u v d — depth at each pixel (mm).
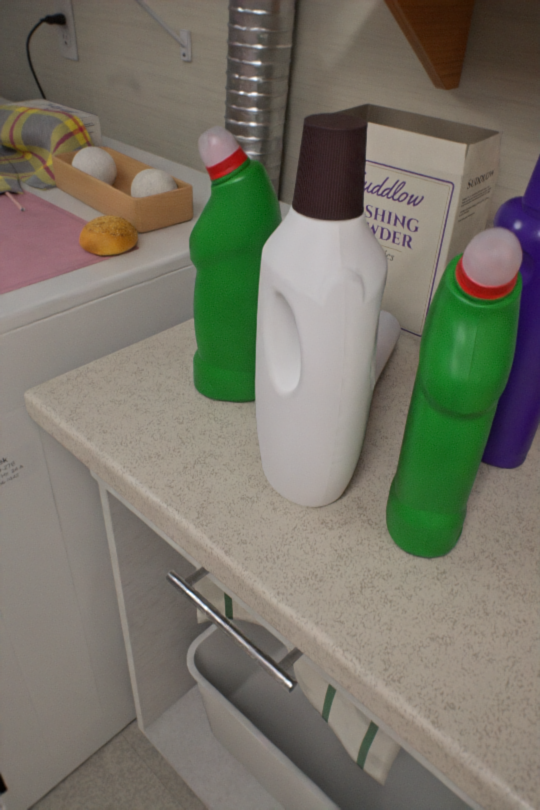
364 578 519
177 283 873
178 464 618
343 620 487
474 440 462
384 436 664
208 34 1144
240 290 616
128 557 939
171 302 881
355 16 937
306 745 1197
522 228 513
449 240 727
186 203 925
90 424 660
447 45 811
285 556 534
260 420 562
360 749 770
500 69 828
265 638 1286
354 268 456
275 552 537
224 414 683
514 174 871
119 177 1057
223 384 679
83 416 670
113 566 945
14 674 989
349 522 567
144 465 615
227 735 1132
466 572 528
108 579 1053
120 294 812
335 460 523
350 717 767
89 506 943
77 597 1016
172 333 810
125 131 1424
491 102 853
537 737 422
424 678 452
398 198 744
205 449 637
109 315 814
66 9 1383
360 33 942
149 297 848
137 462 618
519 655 470
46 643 1010
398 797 1132
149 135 1372
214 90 1189
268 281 478
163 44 1232
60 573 961
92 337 810
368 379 493
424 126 782
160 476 604
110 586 1066
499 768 406
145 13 1231
